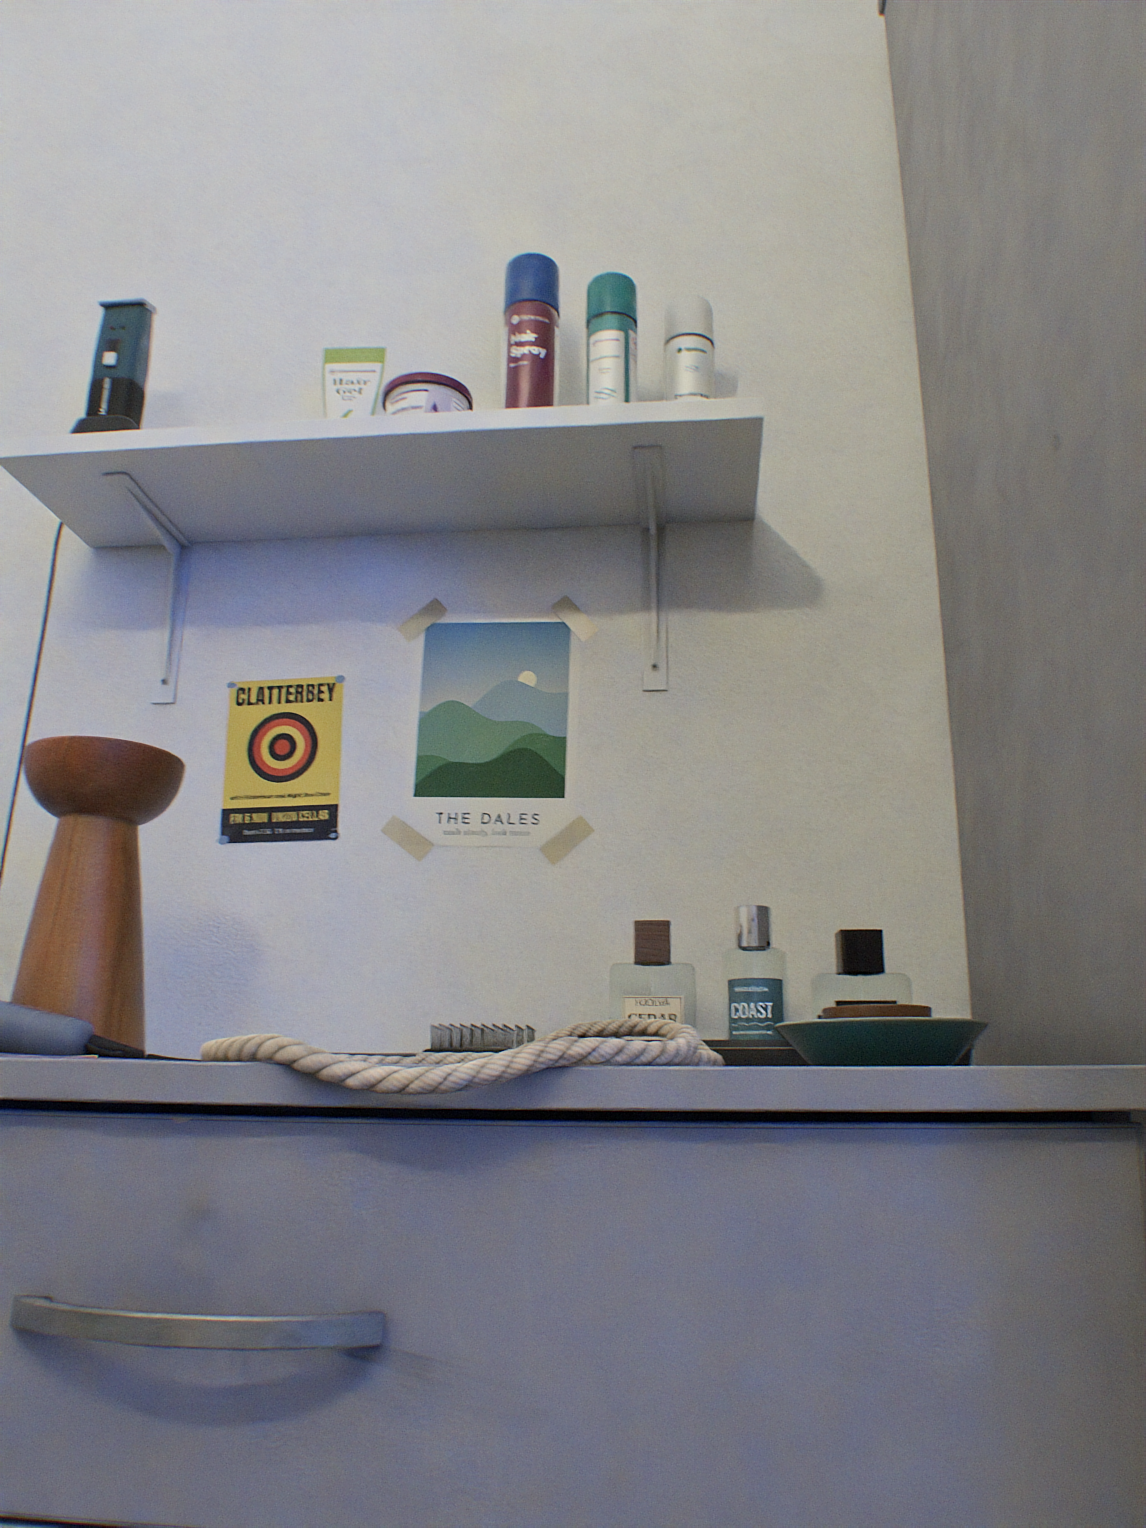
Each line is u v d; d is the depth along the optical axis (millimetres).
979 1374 457
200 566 1095
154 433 939
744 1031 826
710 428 904
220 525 1065
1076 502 631
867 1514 448
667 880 974
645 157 1169
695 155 1164
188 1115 516
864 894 955
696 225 1141
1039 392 692
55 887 798
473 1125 502
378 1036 963
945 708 989
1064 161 629
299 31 1262
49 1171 515
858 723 993
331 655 1058
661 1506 456
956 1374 458
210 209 1207
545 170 1177
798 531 1044
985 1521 443
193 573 1094
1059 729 671
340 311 1156
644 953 862
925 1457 451
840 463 1058
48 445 947
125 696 1068
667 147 1170
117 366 1027
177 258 1194
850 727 993
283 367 1145
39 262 1212
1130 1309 457
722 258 1128
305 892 1002
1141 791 548
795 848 970
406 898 992
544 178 1174
